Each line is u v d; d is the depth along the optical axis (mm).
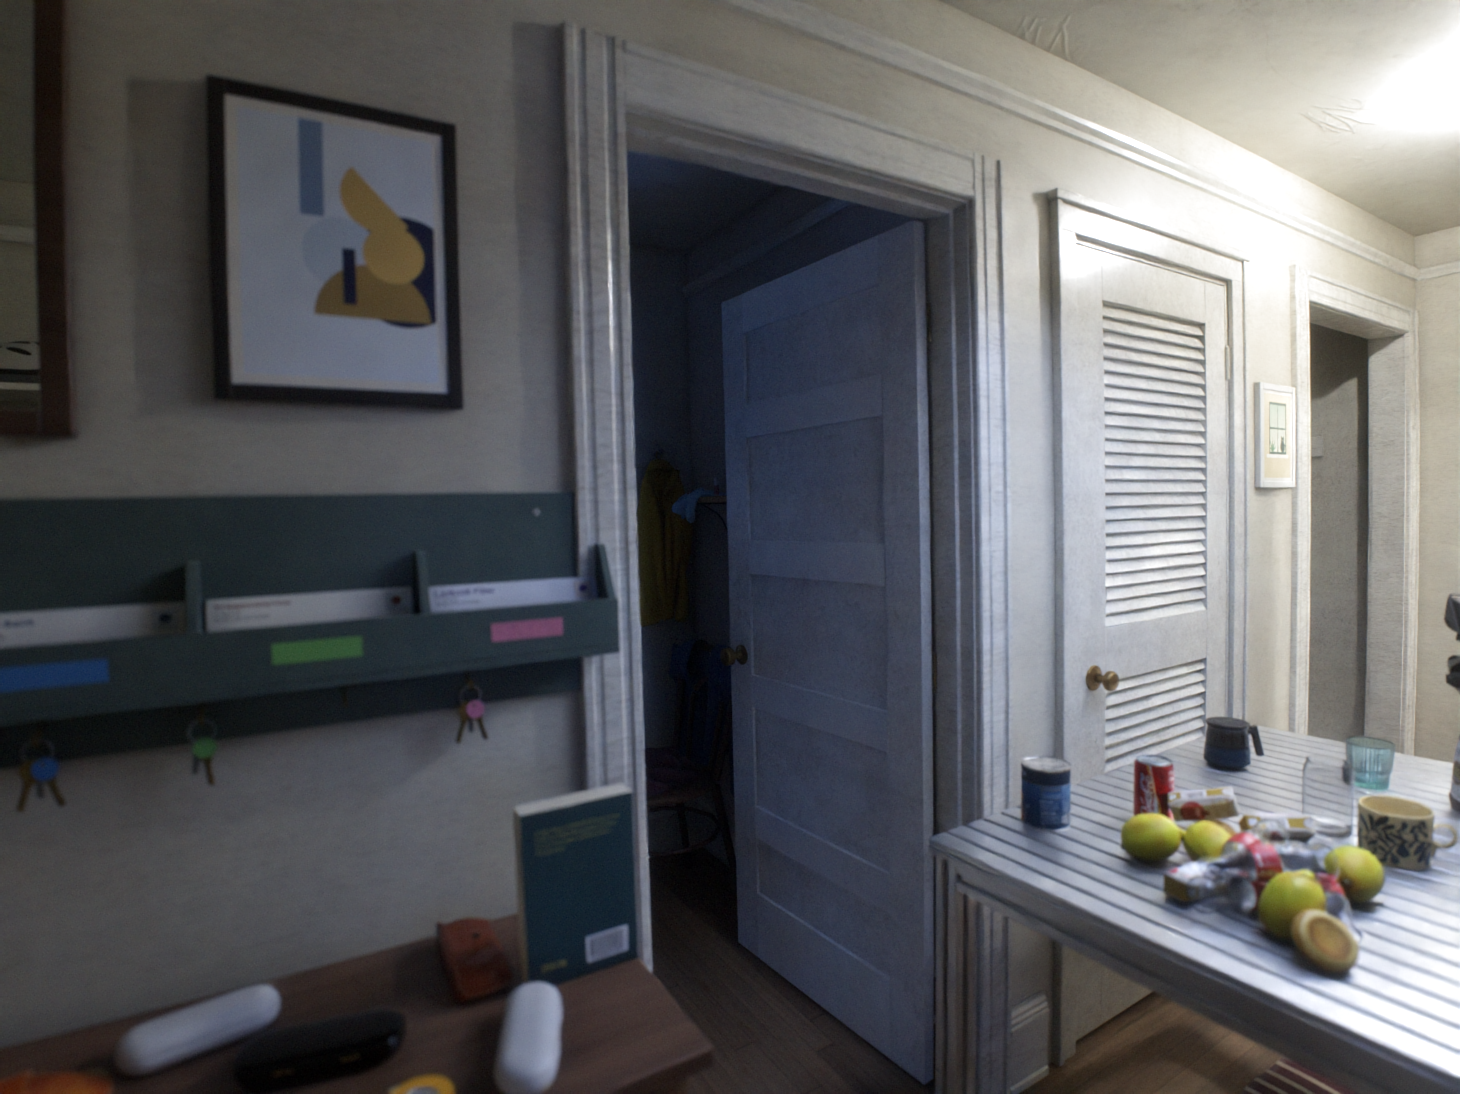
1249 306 2215
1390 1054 769
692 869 2900
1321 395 3253
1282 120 2020
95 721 851
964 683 1647
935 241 1661
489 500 1080
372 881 1020
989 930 1652
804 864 2081
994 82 1585
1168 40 1664
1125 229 1850
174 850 902
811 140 1354
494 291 1088
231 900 934
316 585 969
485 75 1072
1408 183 2420
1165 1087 1704
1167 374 2005
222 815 928
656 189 2429
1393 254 2811
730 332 2260
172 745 890
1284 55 1714
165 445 890
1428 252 2892
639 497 2882
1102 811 1434
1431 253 2884
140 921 884
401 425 1028
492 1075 765
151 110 871
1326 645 3278
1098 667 1845
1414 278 2904
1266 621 2308
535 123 1111
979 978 1645
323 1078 759
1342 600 3218
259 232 921
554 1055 753
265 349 929
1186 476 2059
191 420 903
